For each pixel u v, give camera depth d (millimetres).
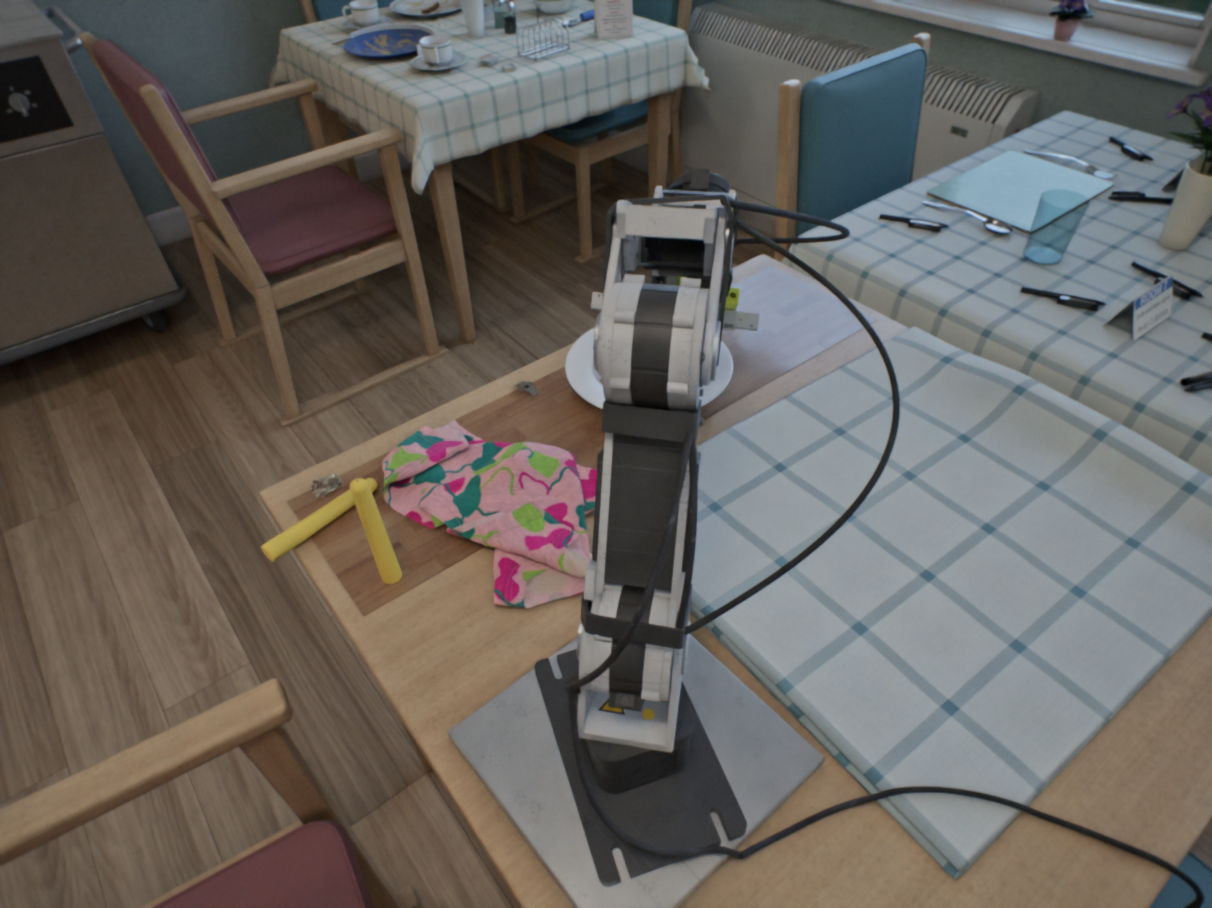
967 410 996
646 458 543
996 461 933
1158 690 721
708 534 866
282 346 2030
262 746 821
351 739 1495
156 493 1997
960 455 941
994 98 1946
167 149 1743
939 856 620
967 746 681
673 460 540
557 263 2778
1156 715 703
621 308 493
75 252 2151
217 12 2680
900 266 1271
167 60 2666
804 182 1573
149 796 1427
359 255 2042
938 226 1342
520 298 2618
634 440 541
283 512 919
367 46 2216
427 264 2802
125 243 2216
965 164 1544
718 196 505
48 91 1924
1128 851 619
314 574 851
